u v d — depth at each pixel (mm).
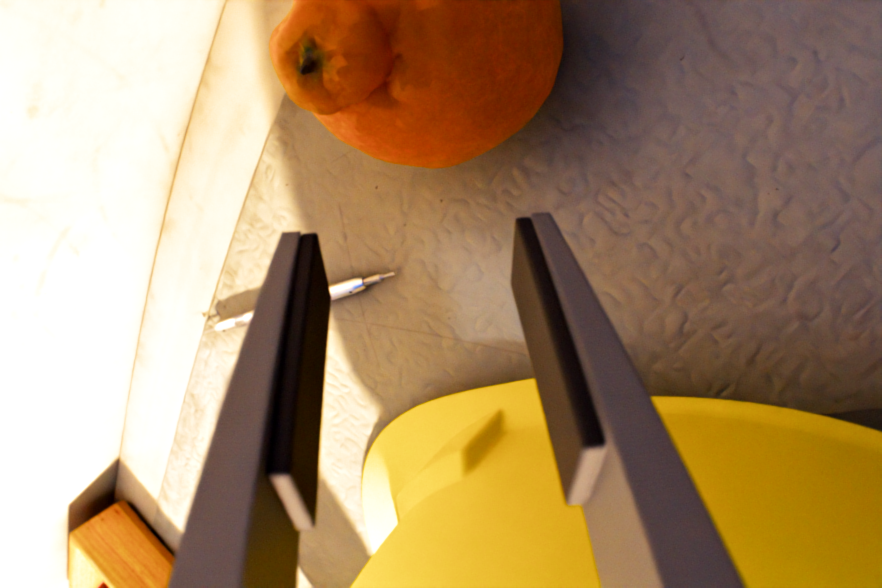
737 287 155
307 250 63
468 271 196
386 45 108
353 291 216
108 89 195
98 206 230
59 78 175
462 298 200
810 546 89
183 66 218
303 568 311
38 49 162
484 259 191
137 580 366
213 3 208
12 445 279
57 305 246
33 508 336
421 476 175
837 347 146
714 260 156
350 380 240
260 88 216
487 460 160
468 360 208
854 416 127
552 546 107
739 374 162
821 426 117
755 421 124
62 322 256
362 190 206
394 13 105
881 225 131
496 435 172
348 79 107
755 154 142
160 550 391
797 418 120
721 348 162
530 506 123
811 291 145
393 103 119
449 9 107
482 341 202
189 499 353
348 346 234
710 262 157
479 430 171
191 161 248
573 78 159
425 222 198
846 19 121
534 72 126
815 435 115
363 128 127
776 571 86
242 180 236
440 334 210
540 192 175
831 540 89
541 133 169
